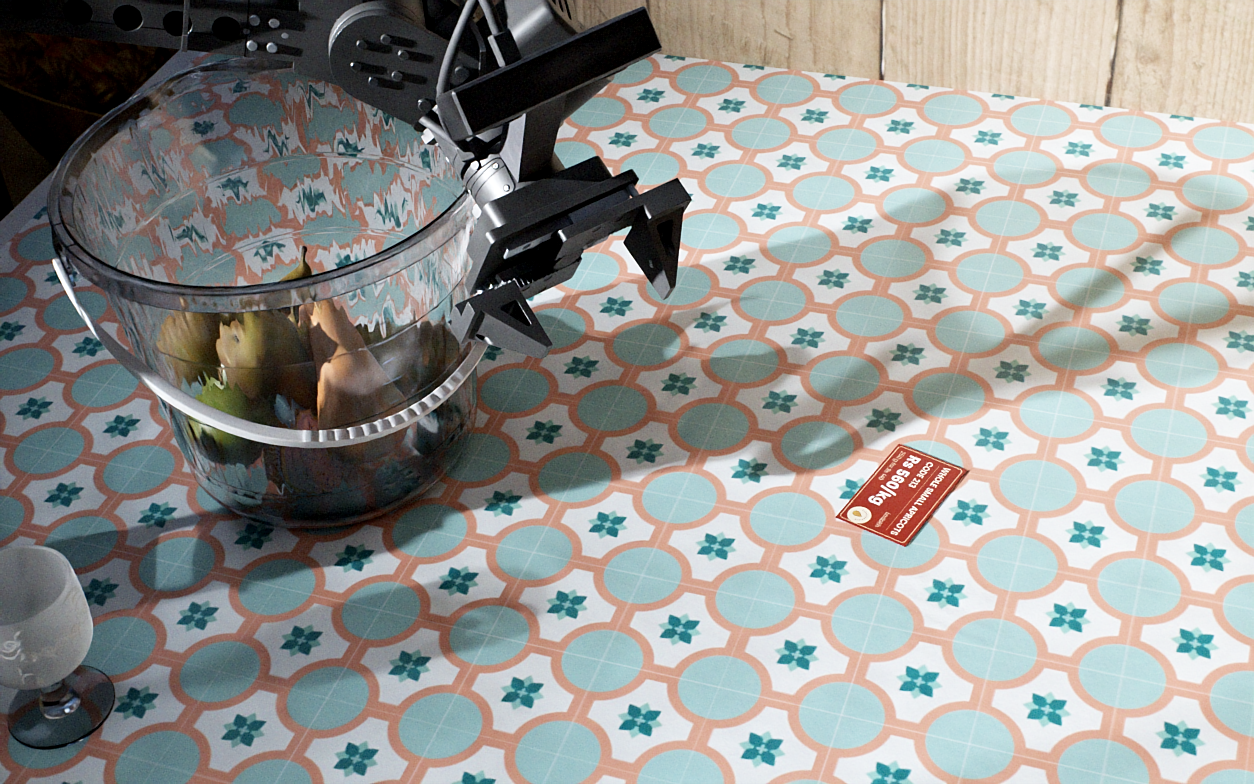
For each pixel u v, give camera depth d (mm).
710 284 1556
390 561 1324
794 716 1187
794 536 1315
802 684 1207
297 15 1023
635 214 1079
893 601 1259
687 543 1317
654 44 989
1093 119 1714
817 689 1203
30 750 1210
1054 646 1218
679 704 1202
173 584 1321
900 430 1395
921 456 1369
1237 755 1139
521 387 1467
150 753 1200
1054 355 1451
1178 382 1416
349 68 1031
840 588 1272
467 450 1412
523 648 1249
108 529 1371
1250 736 1149
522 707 1209
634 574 1296
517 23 1042
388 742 1194
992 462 1360
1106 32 1681
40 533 1373
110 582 1327
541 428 1426
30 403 1495
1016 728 1167
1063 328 1477
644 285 1561
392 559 1325
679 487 1363
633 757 1170
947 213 1613
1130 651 1210
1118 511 1312
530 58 961
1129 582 1258
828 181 1665
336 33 1019
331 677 1241
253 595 1306
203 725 1216
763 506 1341
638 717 1195
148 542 1357
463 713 1208
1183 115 1708
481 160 1073
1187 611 1233
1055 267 1541
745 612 1261
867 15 1755
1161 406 1396
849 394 1432
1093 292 1511
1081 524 1304
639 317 1527
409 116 1056
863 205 1631
